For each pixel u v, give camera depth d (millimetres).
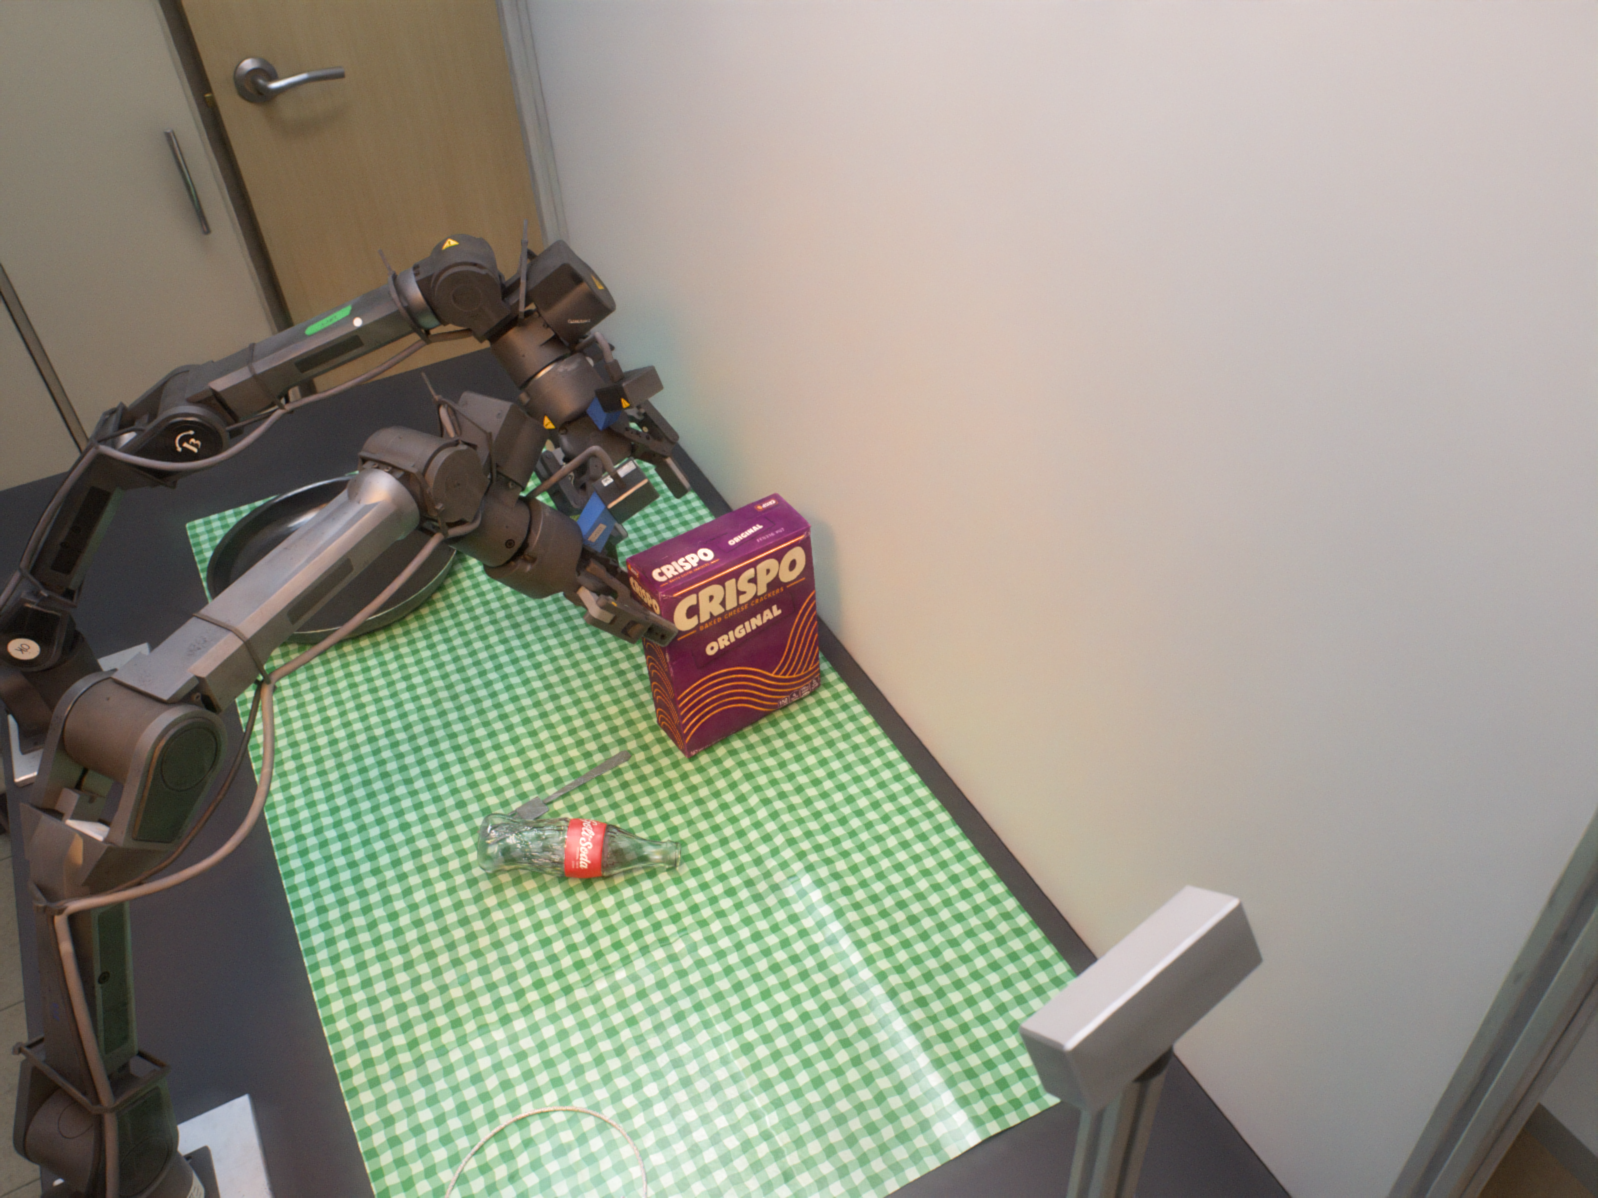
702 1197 966
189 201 1761
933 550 1108
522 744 1308
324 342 1148
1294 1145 918
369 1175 991
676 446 1676
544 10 1551
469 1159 996
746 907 1151
